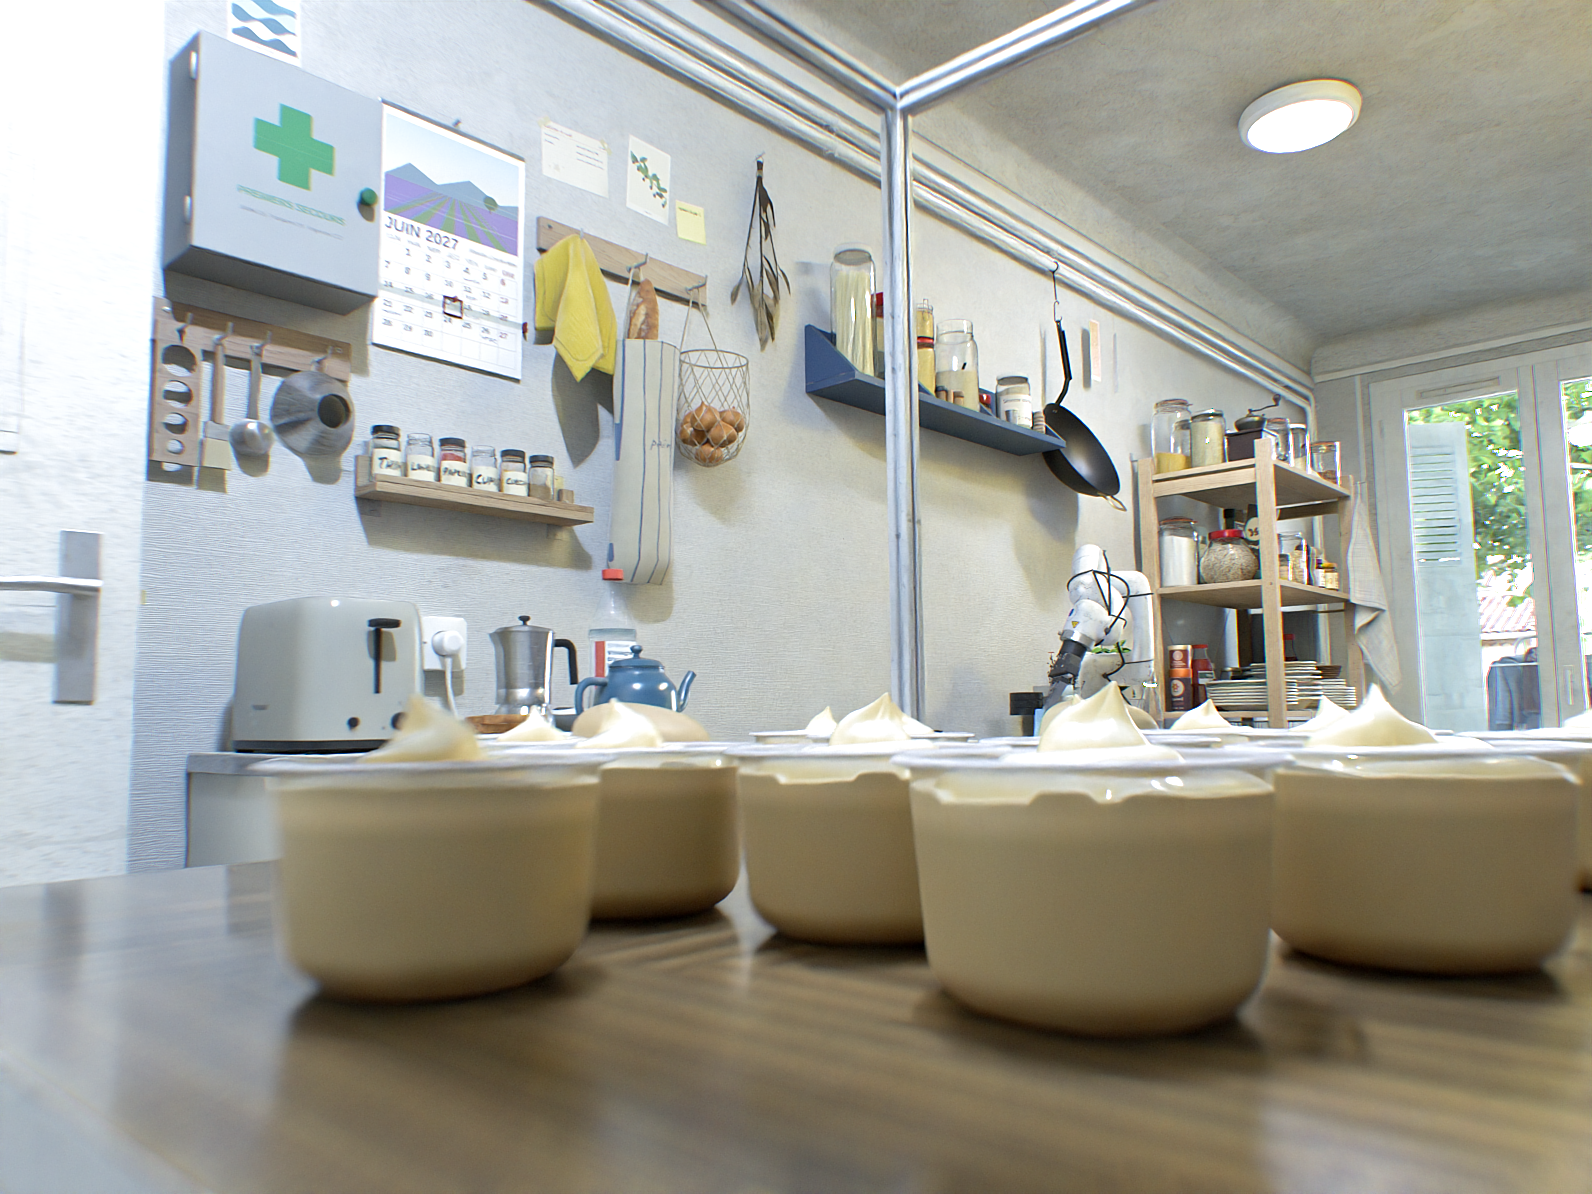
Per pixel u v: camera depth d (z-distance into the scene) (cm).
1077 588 261.4
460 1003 26.2
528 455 197.8
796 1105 19.0
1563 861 27.3
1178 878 22.0
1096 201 354.0
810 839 31.5
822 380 249.6
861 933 31.3
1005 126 310.4
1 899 42.9
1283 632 405.4
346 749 135.8
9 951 32.9
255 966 30.5
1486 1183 15.5
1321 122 295.4
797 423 250.4
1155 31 268.5
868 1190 15.6
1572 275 423.0
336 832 25.6
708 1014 24.9
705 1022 24.3
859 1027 23.7
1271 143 306.0
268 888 44.9
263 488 163.9
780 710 239.6
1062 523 333.3
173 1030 24.2
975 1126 17.9
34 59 130.3
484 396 192.2
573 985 27.8
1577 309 438.8
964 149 308.1
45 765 126.1
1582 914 35.8
